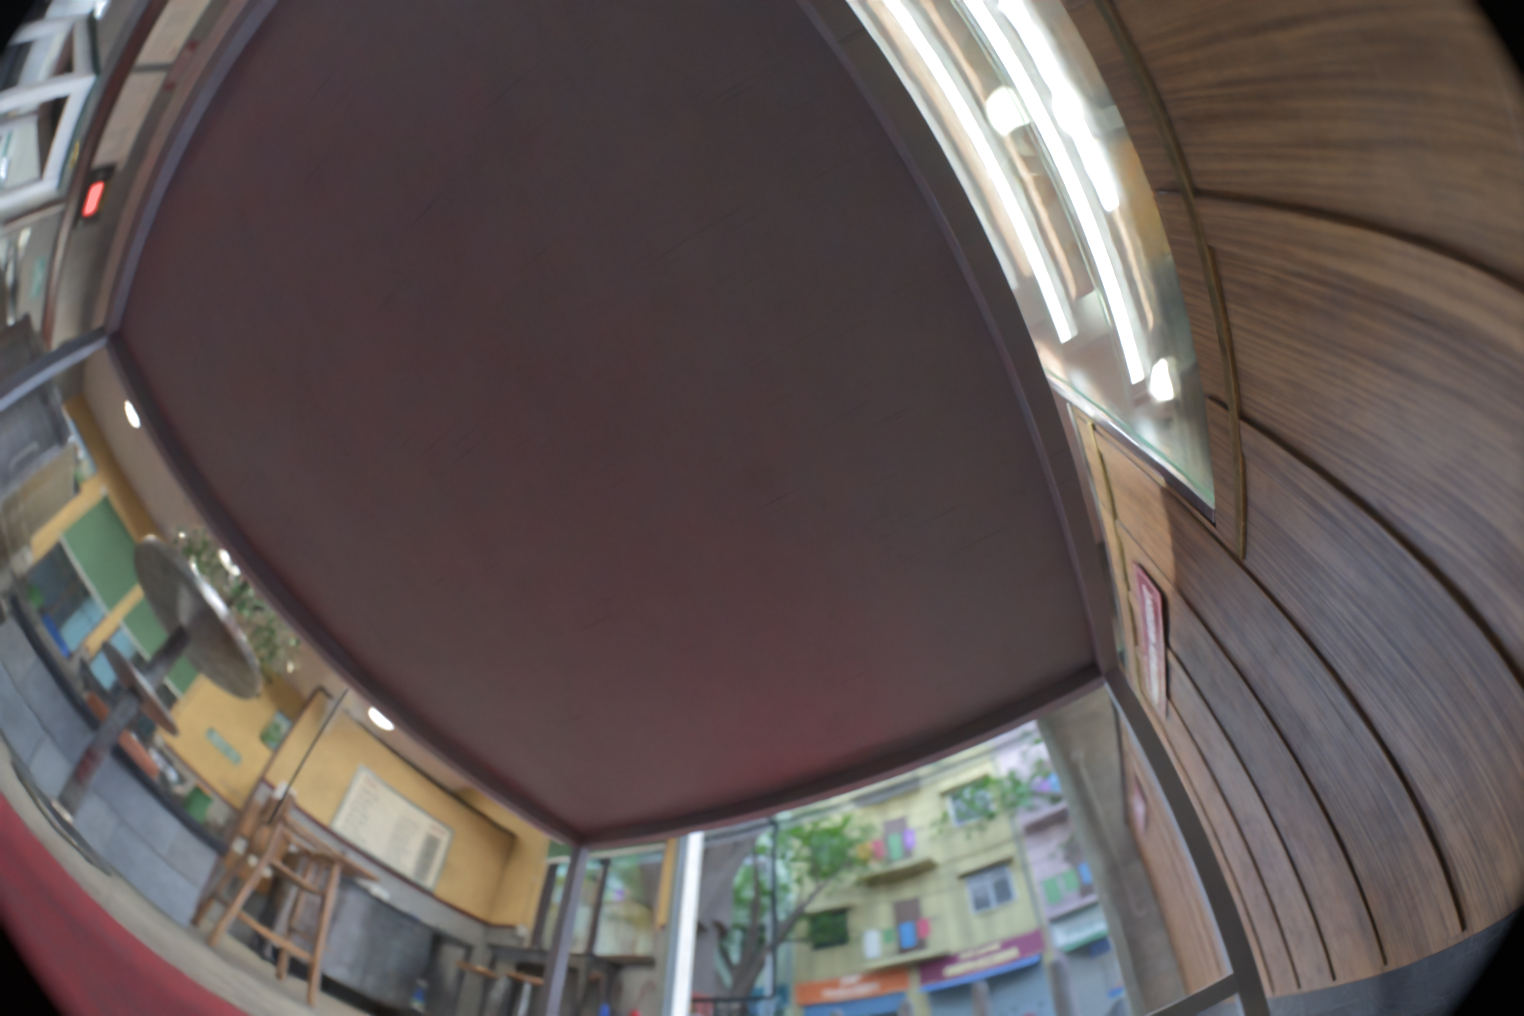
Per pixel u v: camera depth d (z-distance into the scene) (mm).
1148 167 271
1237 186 196
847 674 800
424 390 585
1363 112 76
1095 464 753
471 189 472
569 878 1025
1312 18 67
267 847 1206
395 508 671
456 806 3766
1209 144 197
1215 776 595
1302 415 233
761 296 536
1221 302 272
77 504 2432
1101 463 709
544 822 1055
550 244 507
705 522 669
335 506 673
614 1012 2104
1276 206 172
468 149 449
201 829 932
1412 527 142
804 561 695
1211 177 214
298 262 493
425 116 425
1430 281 83
